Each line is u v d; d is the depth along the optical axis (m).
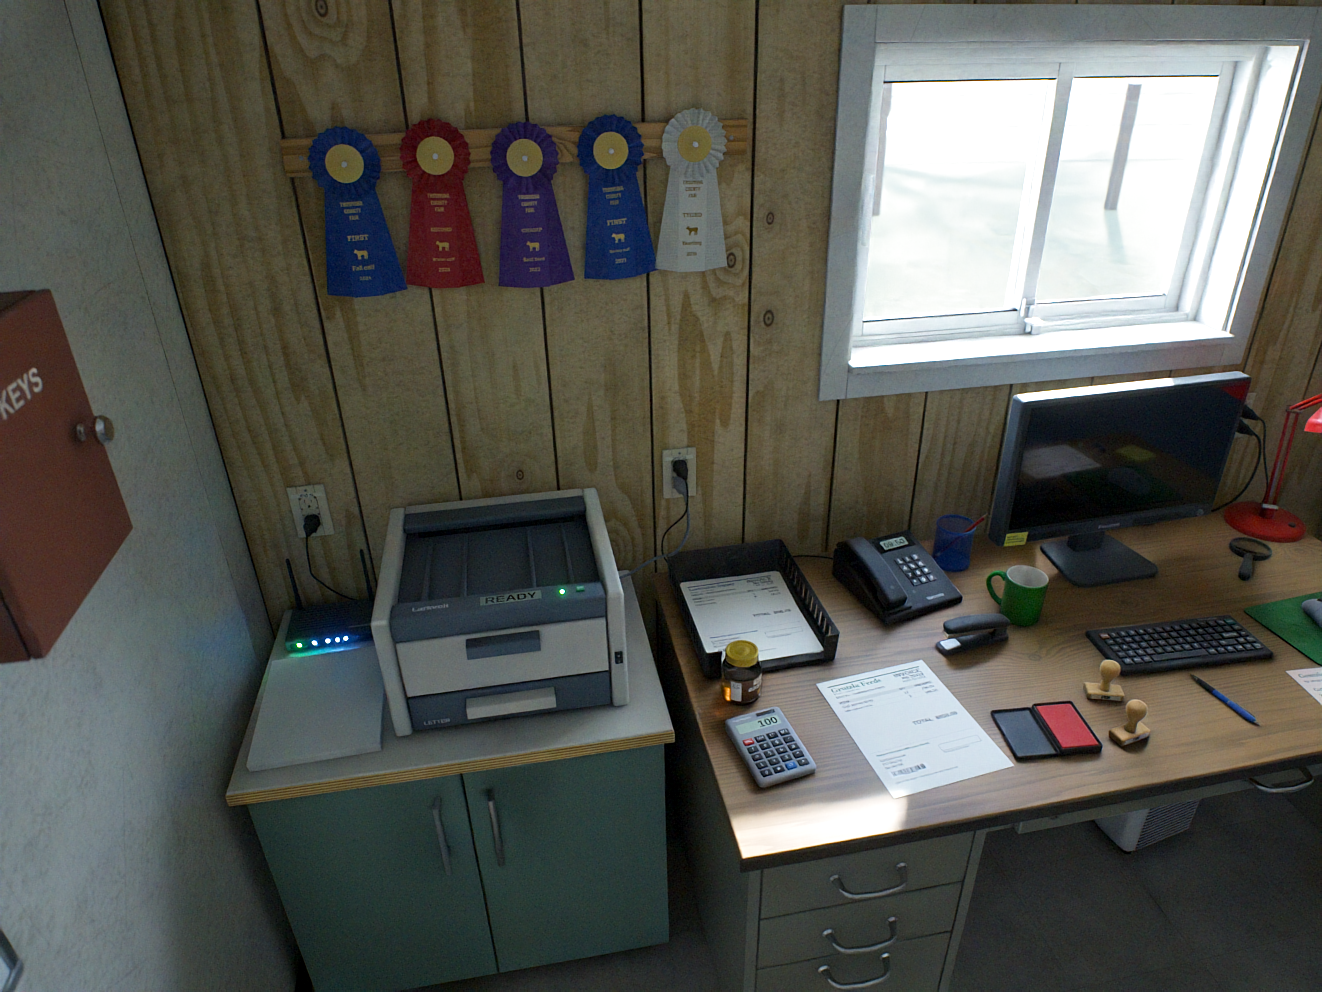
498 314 1.648
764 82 1.542
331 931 1.634
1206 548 1.939
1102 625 1.702
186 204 1.459
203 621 1.496
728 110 1.553
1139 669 1.563
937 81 1.688
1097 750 1.402
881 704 1.517
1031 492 1.749
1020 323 1.968
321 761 1.464
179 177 1.438
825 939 1.422
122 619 1.201
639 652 1.707
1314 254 1.921
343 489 1.753
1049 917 1.968
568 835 1.629
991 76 1.699
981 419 1.960
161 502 1.374
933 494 2.032
